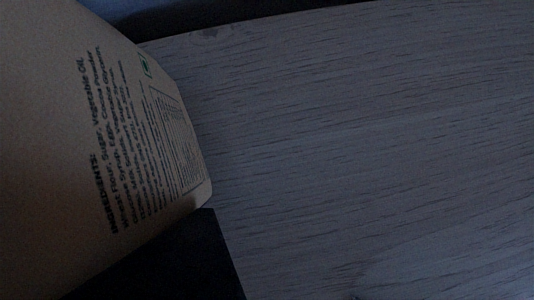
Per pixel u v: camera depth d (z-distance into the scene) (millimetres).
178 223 91
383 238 210
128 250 67
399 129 210
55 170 57
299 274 212
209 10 261
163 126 110
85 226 60
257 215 213
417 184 210
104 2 210
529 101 207
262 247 213
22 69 57
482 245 207
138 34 279
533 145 206
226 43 215
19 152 53
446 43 210
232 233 213
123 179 72
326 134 212
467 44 209
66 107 63
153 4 231
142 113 92
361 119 211
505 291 206
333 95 212
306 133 213
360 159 211
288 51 213
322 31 213
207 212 110
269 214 213
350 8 212
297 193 212
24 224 51
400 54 211
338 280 211
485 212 207
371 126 211
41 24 63
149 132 93
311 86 213
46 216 54
